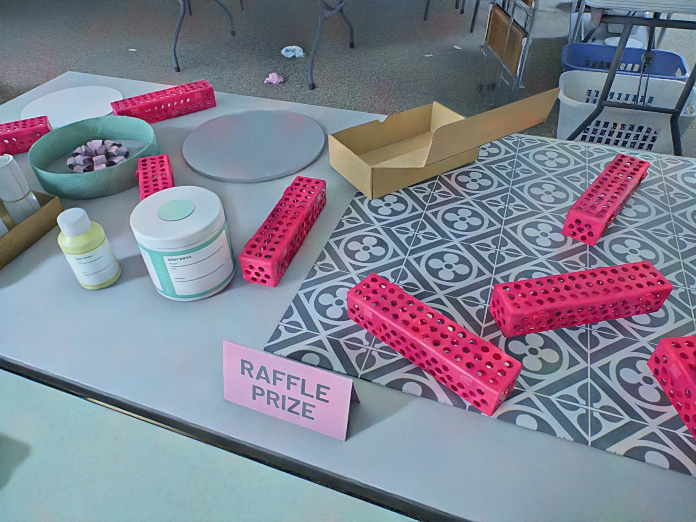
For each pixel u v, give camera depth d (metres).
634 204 0.772
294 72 3.140
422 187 0.821
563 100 2.155
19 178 0.710
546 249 0.698
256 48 3.485
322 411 0.487
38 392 0.544
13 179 0.702
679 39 3.426
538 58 3.223
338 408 0.478
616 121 2.126
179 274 0.606
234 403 0.528
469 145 0.660
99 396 0.552
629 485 0.455
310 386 0.480
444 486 0.458
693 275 0.652
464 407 0.515
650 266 0.601
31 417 0.521
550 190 0.806
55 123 1.028
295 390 0.489
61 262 0.705
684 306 0.612
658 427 0.493
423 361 0.538
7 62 3.390
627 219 0.744
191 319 0.619
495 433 0.496
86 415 0.521
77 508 0.451
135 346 0.589
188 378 0.553
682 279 0.647
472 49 3.373
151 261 0.602
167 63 3.307
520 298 0.567
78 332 0.607
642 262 0.607
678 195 0.787
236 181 0.846
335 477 0.471
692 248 0.692
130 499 0.456
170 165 0.841
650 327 0.589
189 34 3.748
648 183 0.814
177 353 0.580
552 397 0.521
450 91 2.871
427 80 2.997
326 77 3.067
